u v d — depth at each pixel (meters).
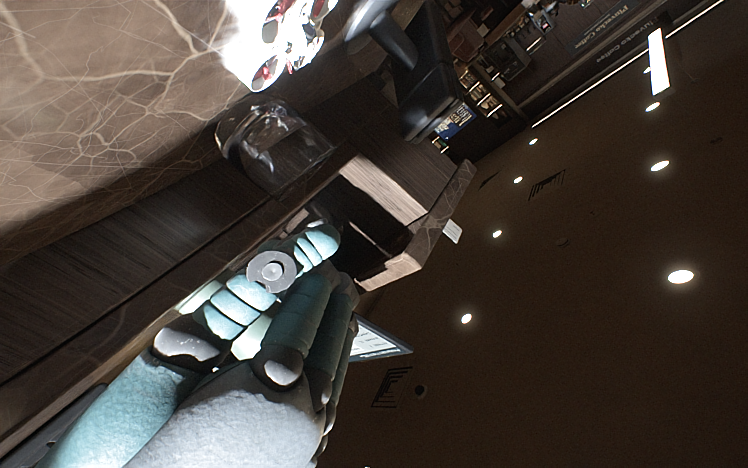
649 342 1.972
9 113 0.171
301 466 0.126
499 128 7.634
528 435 2.050
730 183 2.479
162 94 0.232
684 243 2.320
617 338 2.108
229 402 0.104
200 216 0.364
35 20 0.148
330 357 0.134
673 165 3.015
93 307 0.290
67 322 0.279
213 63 0.246
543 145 5.731
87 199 0.271
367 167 0.567
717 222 2.293
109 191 0.283
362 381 3.966
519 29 6.432
